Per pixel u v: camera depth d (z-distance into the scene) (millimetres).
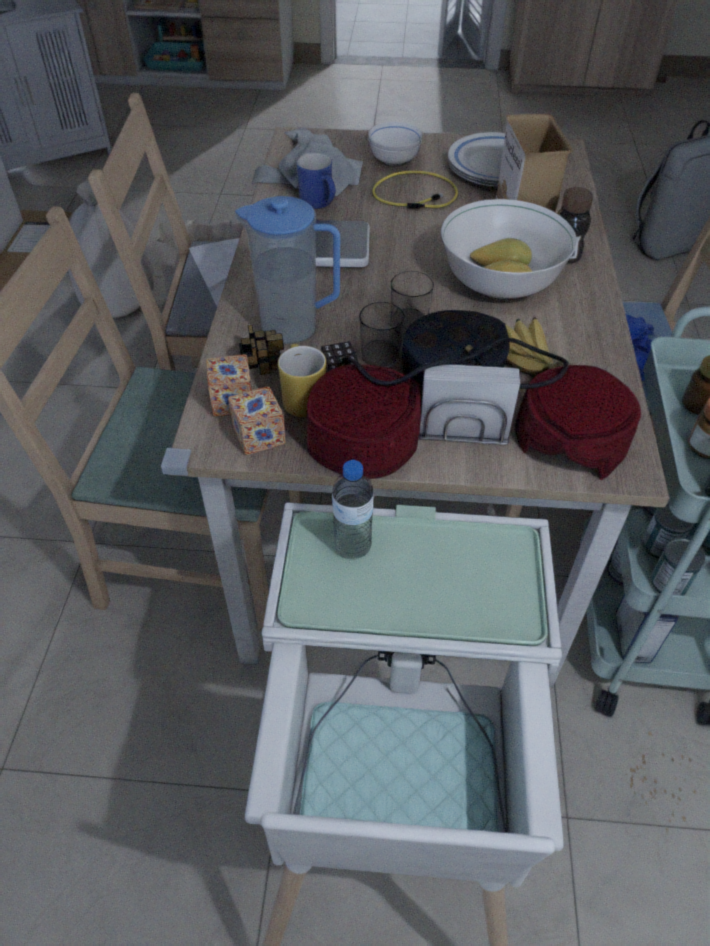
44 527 2096
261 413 1233
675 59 3975
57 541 2065
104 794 1632
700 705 1735
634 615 1672
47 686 1793
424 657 1152
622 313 1518
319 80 3997
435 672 1817
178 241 2171
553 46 3681
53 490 1574
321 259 1599
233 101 3832
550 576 1102
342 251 1612
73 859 1549
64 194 3244
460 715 1153
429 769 1098
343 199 1799
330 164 1713
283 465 1254
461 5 4318
